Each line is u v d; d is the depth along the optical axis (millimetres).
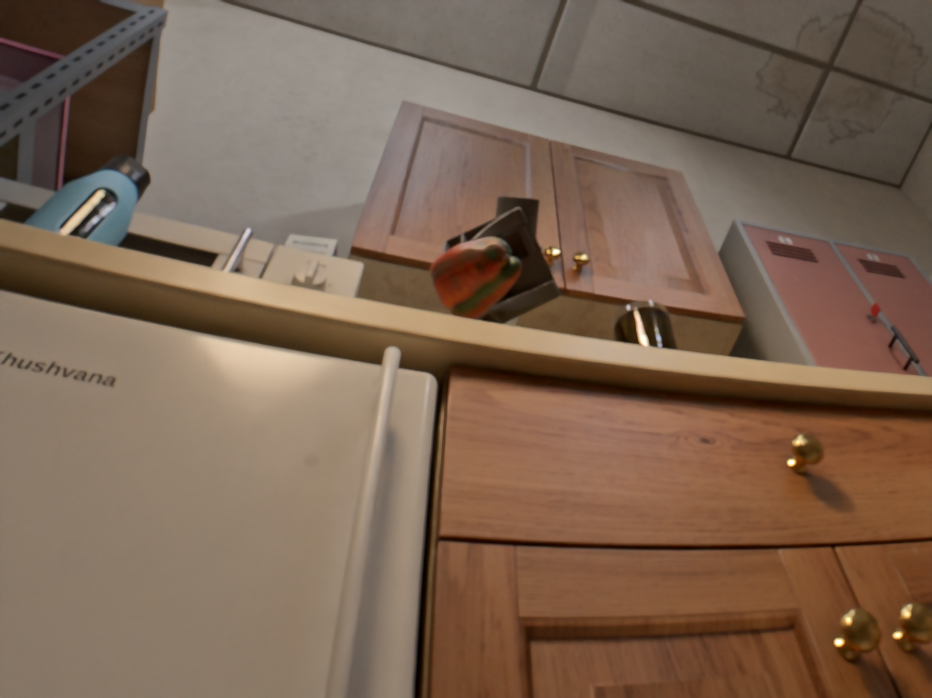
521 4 2687
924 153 3499
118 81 1236
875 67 3270
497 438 542
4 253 448
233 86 1890
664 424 637
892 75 3315
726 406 696
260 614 334
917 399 811
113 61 1056
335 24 2495
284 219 1496
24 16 1139
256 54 2118
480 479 499
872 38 3205
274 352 505
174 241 738
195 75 1848
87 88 1220
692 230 1657
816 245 1812
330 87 2143
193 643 304
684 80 3010
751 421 688
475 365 609
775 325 1448
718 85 3067
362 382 520
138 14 1170
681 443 623
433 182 1384
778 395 736
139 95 1258
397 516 430
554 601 432
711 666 432
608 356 664
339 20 2494
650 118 3022
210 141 1619
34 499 324
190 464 392
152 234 730
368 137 1977
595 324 1297
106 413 392
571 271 1306
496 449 532
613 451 581
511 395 593
